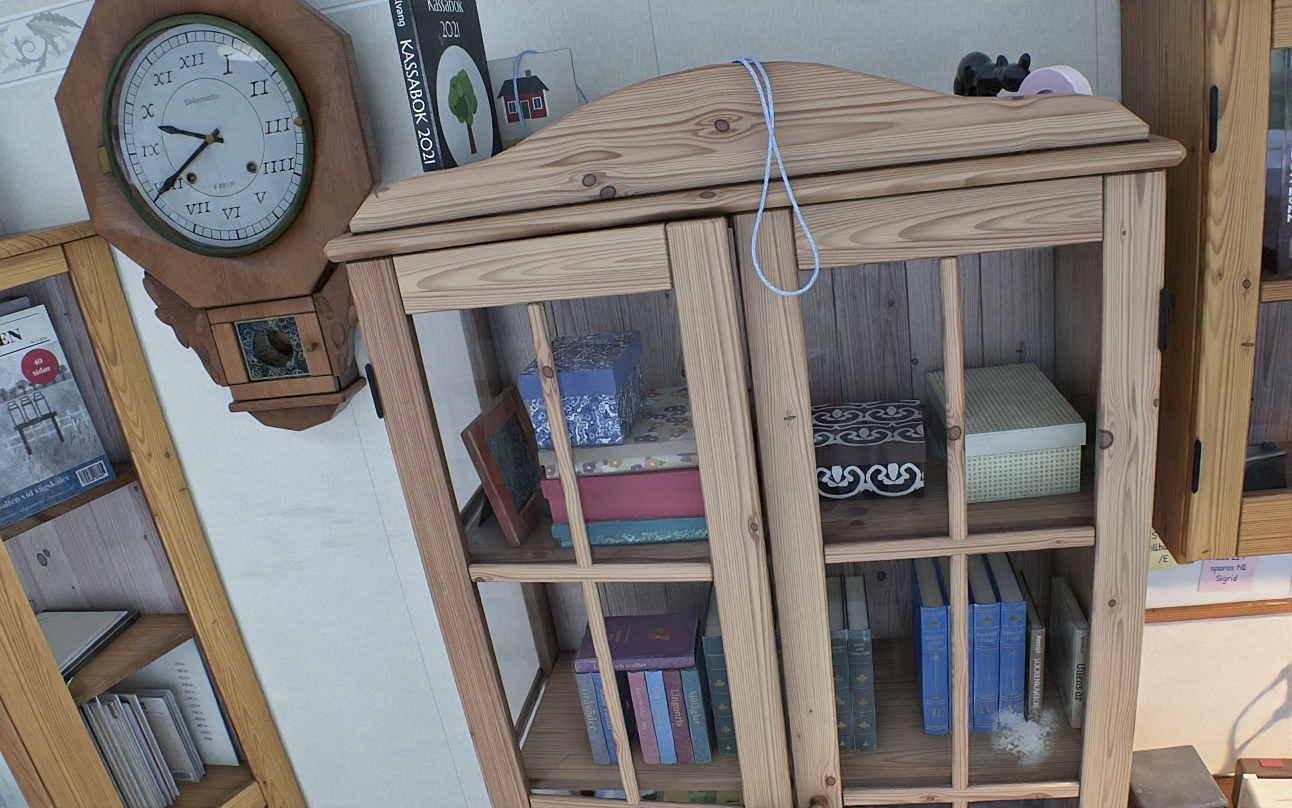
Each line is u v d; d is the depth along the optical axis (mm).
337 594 1487
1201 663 1300
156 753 1535
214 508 1465
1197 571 1230
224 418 1400
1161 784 1207
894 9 1059
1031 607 1106
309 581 1487
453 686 1518
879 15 1064
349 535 1441
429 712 1548
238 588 1517
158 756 1537
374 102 1191
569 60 1046
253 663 1573
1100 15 1025
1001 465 976
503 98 1054
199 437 1420
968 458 977
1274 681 1293
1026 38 1047
